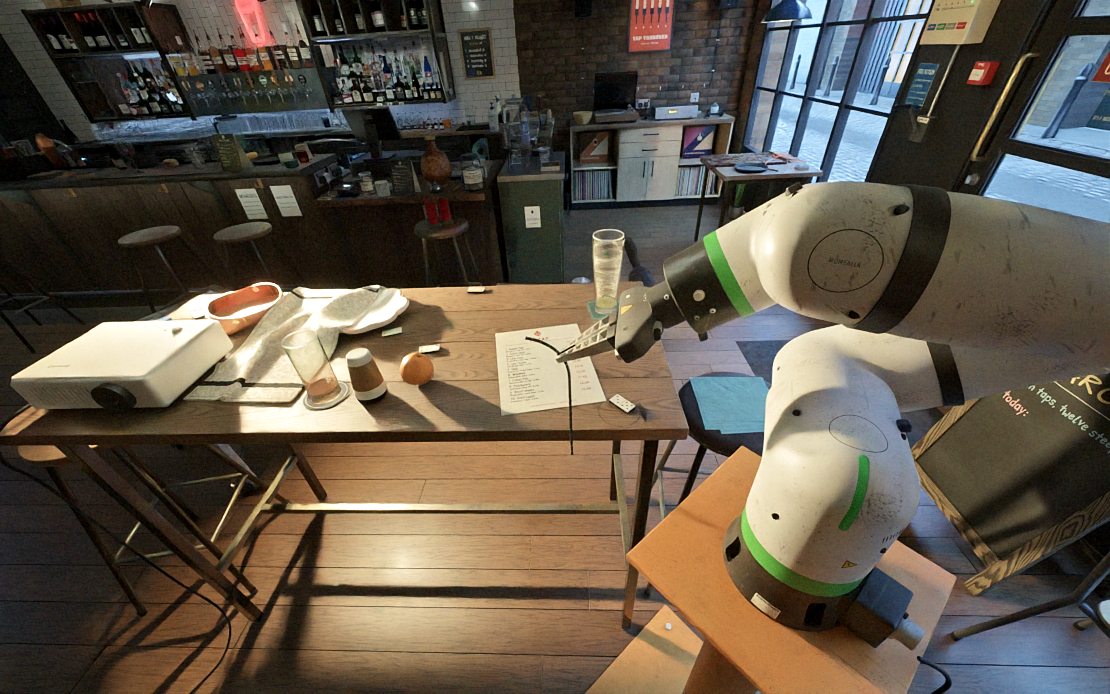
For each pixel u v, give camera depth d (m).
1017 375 0.435
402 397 0.875
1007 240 0.254
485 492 1.852
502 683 1.290
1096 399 1.193
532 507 1.434
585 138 4.713
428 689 1.287
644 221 4.548
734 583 0.535
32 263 3.318
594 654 1.338
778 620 0.496
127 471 2.059
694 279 0.453
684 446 2.003
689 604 0.519
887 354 0.484
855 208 0.280
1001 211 0.261
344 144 4.534
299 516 1.803
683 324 2.863
